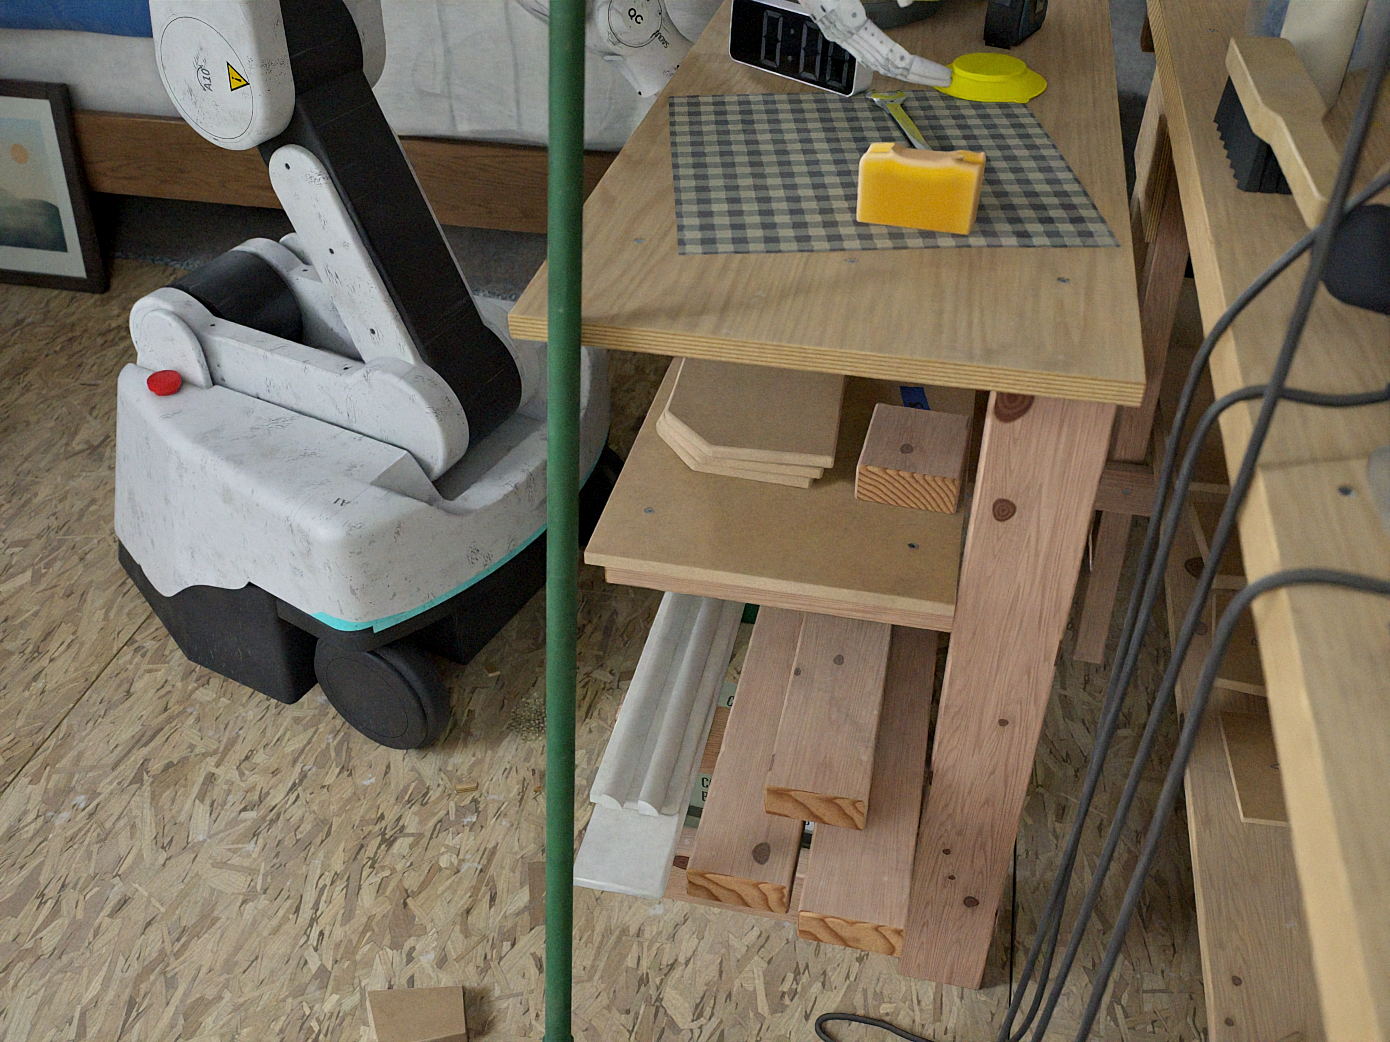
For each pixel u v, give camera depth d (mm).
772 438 1129
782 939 1390
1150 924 1399
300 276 1676
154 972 1367
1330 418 648
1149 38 1458
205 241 2764
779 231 959
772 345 832
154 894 1445
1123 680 792
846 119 1136
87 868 1474
